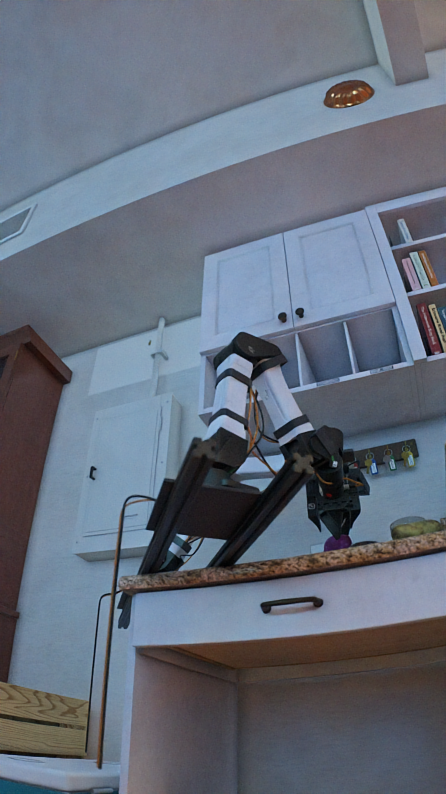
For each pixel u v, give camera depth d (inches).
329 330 64.80
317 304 65.82
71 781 31.00
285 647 40.33
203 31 70.86
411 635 38.42
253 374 43.53
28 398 85.93
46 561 74.38
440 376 57.17
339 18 68.40
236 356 40.92
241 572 36.23
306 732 48.22
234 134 75.19
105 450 77.09
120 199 76.14
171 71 76.43
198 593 37.31
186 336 91.34
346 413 63.13
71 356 101.71
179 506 29.83
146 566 38.18
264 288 71.54
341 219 73.92
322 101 71.84
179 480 27.57
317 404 61.66
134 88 78.70
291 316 65.96
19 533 76.17
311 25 69.66
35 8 65.81
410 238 69.35
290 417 41.62
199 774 40.59
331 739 46.87
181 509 29.79
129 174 80.96
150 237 79.35
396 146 65.69
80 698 59.39
